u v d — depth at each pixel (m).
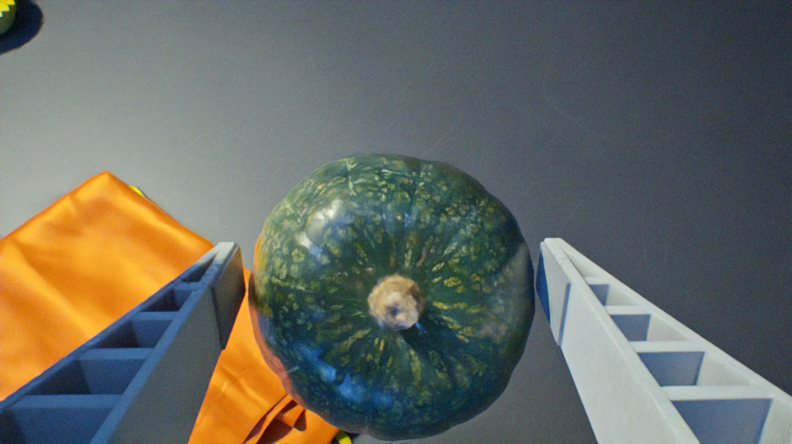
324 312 0.120
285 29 0.537
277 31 0.535
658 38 0.549
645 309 0.106
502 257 0.124
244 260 0.420
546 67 0.525
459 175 0.134
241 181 0.453
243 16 0.544
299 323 0.122
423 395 0.121
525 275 0.130
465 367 0.123
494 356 0.124
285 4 0.554
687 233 0.445
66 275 0.382
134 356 0.093
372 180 0.126
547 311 0.132
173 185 0.449
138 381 0.086
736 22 0.565
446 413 0.125
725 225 0.450
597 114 0.500
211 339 0.117
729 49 0.546
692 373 0.095
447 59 0.526
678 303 0.416
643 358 0.094
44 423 0.082
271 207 0.443
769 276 0.429
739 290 0.423
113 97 0.490
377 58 0.523
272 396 0.350
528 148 0.479
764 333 0.407
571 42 0.542
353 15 0.549
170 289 0.115
